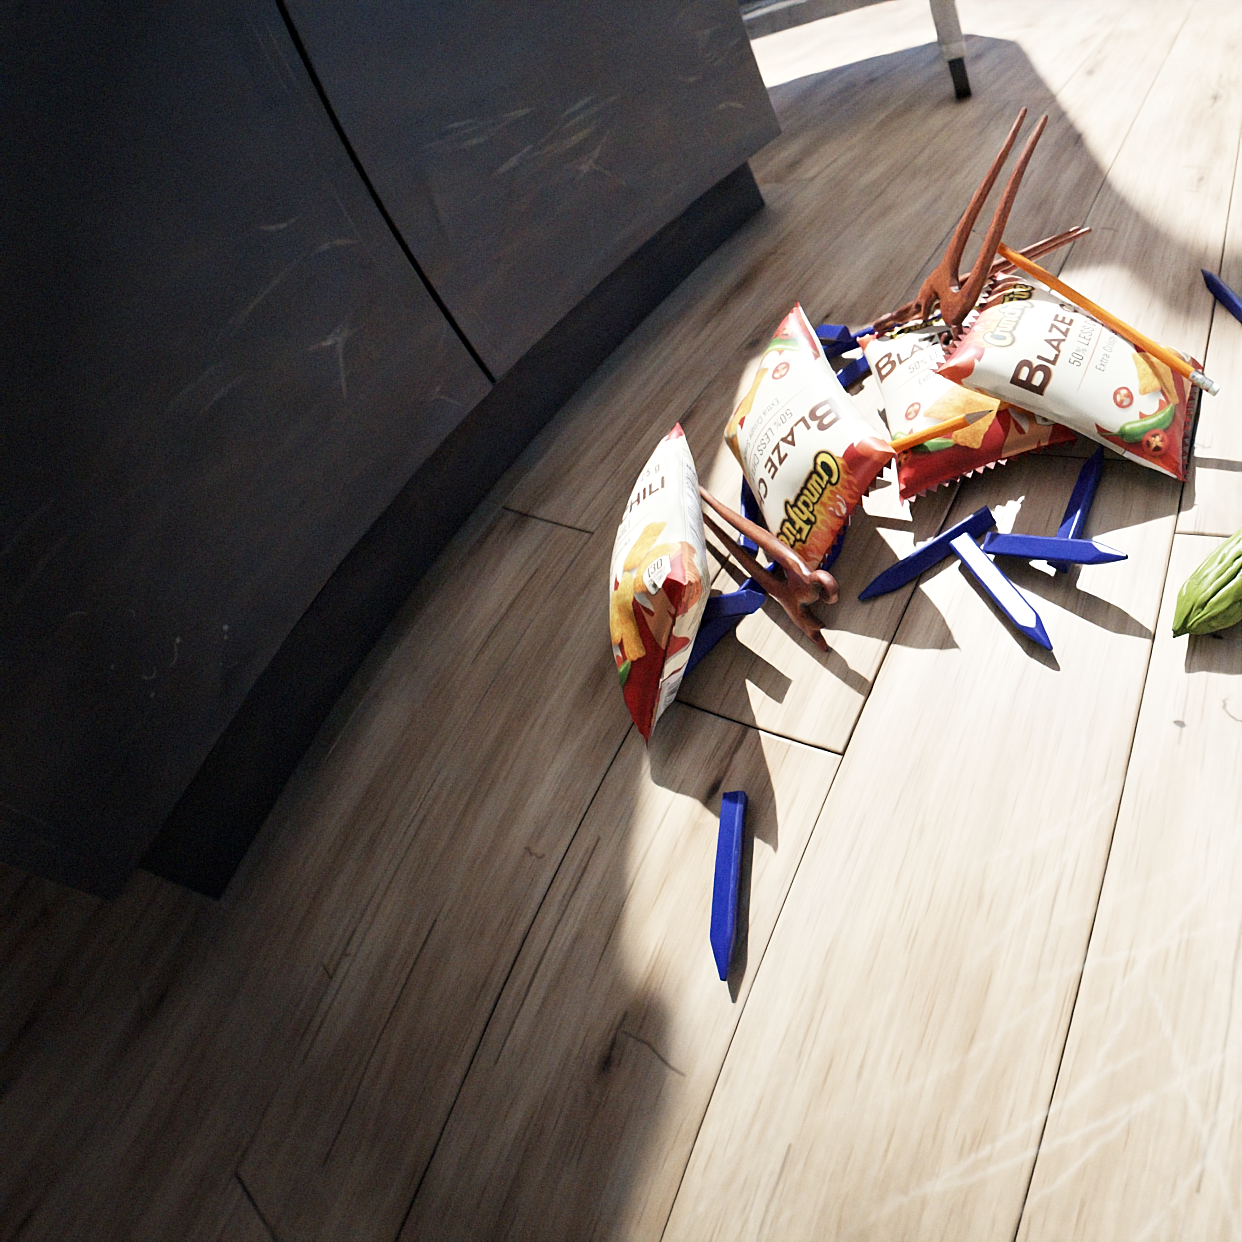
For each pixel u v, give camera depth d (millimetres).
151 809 155
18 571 114
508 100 423
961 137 905
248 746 250
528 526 451
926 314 454
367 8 292
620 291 629
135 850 139
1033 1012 217
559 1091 173
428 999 192
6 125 101
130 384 177
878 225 734
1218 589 325
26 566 118
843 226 748
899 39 1495
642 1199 144
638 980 220
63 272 138
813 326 600
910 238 699
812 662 350
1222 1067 194
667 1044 199
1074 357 404
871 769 302
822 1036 209
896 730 317
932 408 422
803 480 362
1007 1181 165
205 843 201
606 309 614
